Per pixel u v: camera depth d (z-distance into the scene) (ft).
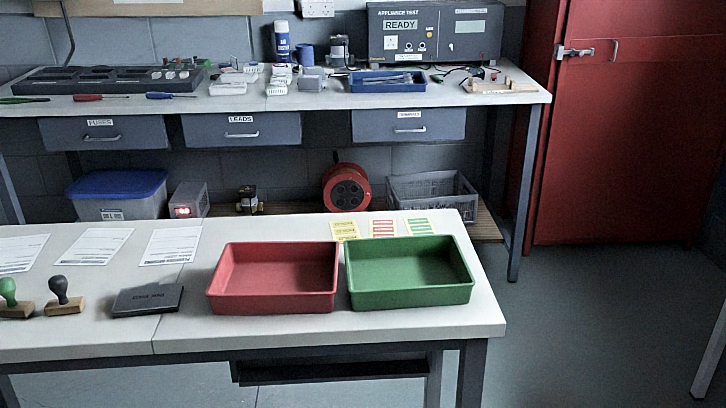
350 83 7.188
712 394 6.504
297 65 8.025
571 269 8.744
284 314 3.214
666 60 7.640
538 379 6.701
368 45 8.119
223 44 8.606
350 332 3.094
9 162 9.284
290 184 9.757
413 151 9.604
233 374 3.443
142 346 3.052
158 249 3.849
